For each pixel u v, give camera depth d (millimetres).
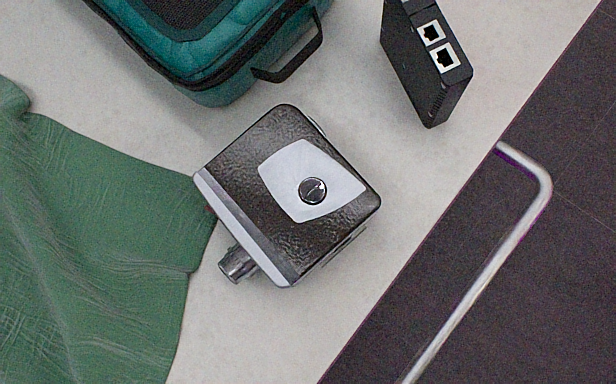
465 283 986
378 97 475
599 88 1007
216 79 416
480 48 471
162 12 407
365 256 458
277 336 457
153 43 411
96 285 469
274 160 417
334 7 491
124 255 473
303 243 407
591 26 1024
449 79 363
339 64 483
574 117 1005
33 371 467
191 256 472
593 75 1011
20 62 517
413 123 469
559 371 949
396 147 467
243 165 419
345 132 474
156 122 494
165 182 484
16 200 461
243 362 457
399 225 458
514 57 467
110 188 489
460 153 461
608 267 963
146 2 409
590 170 989
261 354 456
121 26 418
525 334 963
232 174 418
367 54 481
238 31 409
